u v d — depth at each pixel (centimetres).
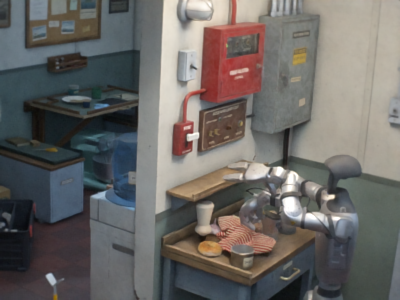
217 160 314.5
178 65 276.0
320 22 347.7
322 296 279.5
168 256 290.5
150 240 288.7
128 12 658.2
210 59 286.6
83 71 625.7
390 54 331.1
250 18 313.2
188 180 298.9
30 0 556.6
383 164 344.4
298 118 345.4
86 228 526.3
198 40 284.4
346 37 341.8
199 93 287.9
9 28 546.8
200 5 265.0
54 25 583.8
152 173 280.9
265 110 326.3
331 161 265.5
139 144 281.6
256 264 282.5
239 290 275.2
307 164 367.4
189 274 292.2
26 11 555.6
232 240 290.9
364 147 347.9
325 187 288.4
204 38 286.1
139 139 281.1
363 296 364.7
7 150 547.0
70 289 434.8
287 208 257.6
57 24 586.3
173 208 291.8
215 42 283.6
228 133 313.2
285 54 321.7
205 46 286.6
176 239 297.5
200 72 290.1
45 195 522.2
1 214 476.4
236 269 272.7
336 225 257.7
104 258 321.0
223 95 291.6
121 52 661.4
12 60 556.3
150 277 292.9
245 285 273.1
